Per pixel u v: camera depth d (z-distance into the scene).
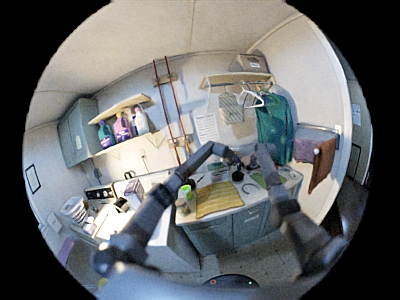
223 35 0.532
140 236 0.214
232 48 0.760
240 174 0.865
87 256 0.391
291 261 0.458
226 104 0.792
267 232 0.899
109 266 0.075
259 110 0.935
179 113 0.947
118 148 1.038
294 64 0.382
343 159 0.218
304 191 0.630
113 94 0.846
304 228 0.139
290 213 0.244
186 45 0.648
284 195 0.329
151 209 0.324
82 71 0.318
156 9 0.152
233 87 0.963
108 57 0.399
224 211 0.643
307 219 0.163
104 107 0.872
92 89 0.664
